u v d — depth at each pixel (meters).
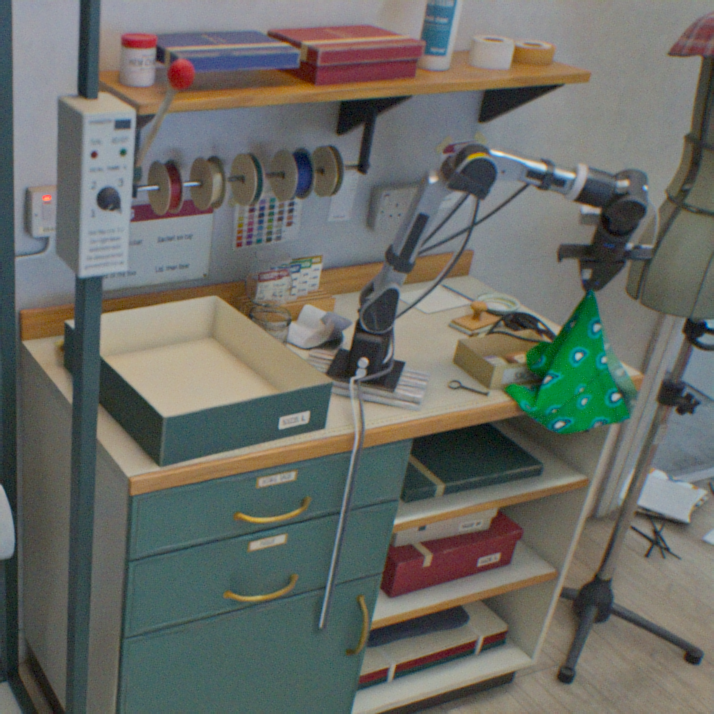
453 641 2.469
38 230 1.989
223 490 1.808
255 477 1.821
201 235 2.174
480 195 1.747
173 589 1.885
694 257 2.153
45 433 2.101
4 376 2.050
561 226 2.557
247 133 2.097
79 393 1.658
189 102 1.763
